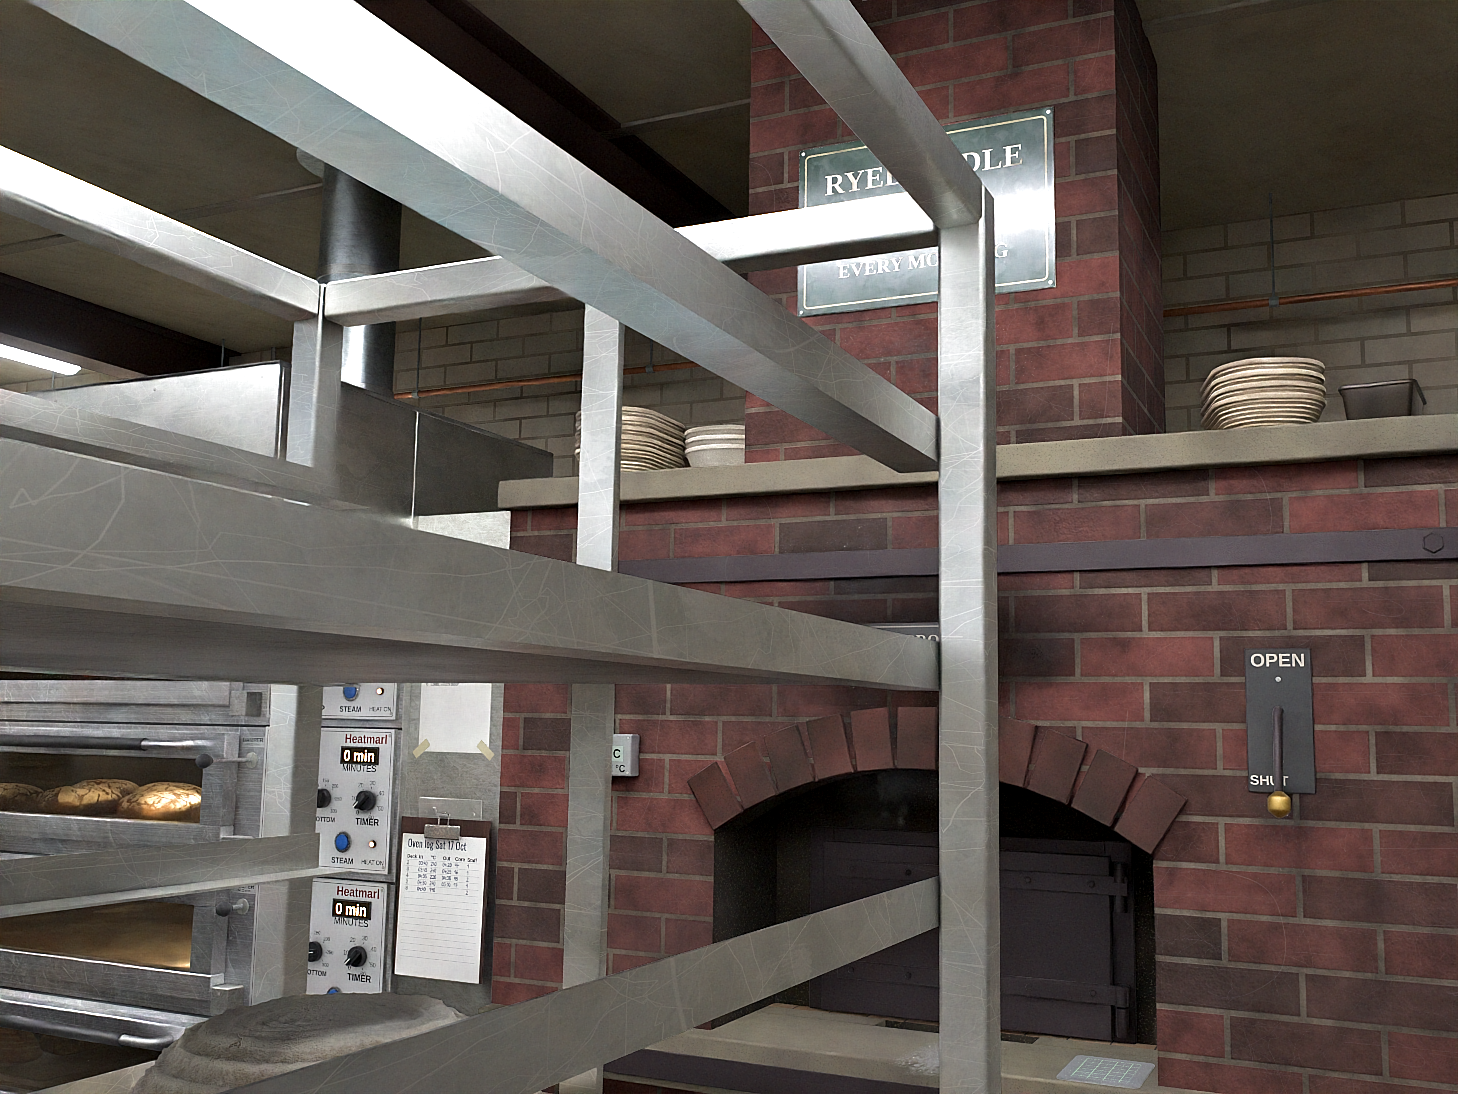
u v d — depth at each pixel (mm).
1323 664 2188
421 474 3018
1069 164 2491
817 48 526
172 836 3107
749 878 2739
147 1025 3069
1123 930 2539
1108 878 2535
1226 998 2188
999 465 2426
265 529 277
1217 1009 2192
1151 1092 2175
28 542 229
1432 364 3632
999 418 2488
